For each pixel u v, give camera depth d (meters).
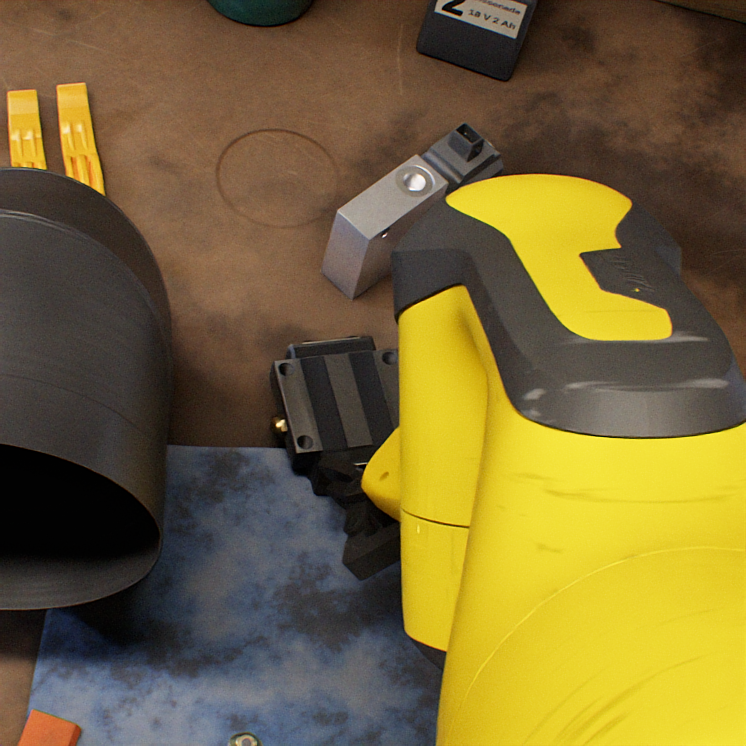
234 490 0.976
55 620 0.918
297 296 1.049
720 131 1.174
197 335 1.024
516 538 0.426
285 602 0.947
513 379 0.468
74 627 0.918
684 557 0.383
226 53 1.136
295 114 1.119
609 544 0.404
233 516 0.968
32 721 0.881
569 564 0.403
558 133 1.148
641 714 0.320
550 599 0.390
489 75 1.159
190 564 0.949
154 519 0.753
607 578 0.383
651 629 0.347
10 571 0.839
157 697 0.907
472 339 0.598
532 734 0.343
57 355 0.733
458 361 0.607
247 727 0.907
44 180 0.871
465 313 0.579
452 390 0.612
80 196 0.864
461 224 0.607
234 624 0.935
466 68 1.160
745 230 1.134
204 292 1.040
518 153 1.134
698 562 0.378
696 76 1.196
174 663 0.918
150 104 1.104
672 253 0.618
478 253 0.572
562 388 0.447
